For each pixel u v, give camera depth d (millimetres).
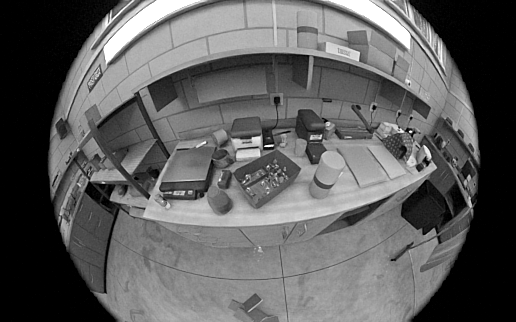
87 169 652
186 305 538
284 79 658
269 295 723
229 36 442
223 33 423
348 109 804
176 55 452
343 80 641
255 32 441
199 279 798
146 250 890
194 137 876
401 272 465
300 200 492
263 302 670
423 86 442
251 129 628
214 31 404
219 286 773
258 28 424
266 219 444
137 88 329
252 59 559
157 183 575
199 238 720
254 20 384
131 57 319
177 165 603
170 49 410
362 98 724
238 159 656
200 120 805
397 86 459
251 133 625
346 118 863
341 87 680
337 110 815
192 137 873
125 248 787
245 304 631
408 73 436
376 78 581
